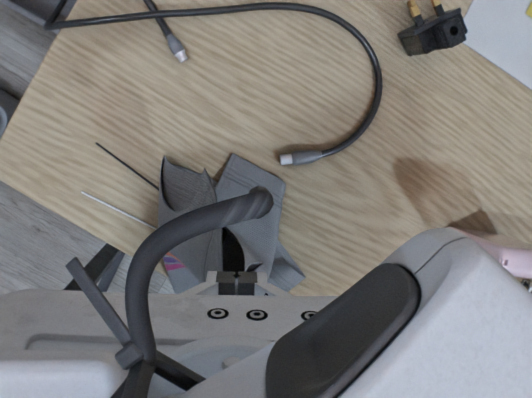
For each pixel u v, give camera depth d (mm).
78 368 125
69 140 412
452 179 449
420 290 73
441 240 77
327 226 443
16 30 1090
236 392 81
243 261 434
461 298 66
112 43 405
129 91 412
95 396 125
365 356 66
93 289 94
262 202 80
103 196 421
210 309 182
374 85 430
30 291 188
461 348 66
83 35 402
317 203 440
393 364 64
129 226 427
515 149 451
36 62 1104
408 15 425
